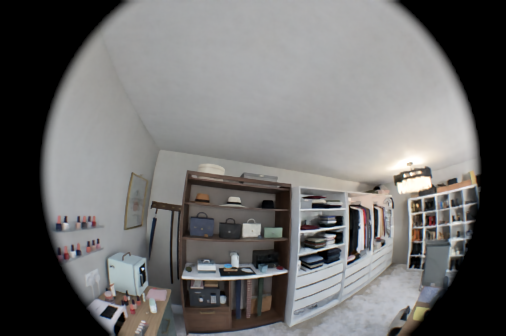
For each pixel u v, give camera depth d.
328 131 1.202
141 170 1.226
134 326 0.286
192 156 1.866
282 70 0.651
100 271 0.442
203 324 0.967
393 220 2.717
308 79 0.691
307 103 0.892
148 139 1.284
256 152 1.773
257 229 1.746
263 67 0.640
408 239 2.221
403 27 0.214
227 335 0.977
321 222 1.969
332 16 0.315
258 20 0.383
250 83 0.756
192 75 0.666
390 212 2.737
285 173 2.370
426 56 0.265
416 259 1.716
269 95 0.851
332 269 1.618
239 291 1.352
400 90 0.561
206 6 0.299
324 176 2.718
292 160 1.981
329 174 2.580
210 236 1.485
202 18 0.351
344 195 2.045
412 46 0.271
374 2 0.183
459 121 0.470
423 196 1.901
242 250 1.770
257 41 0.488
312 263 1.563
